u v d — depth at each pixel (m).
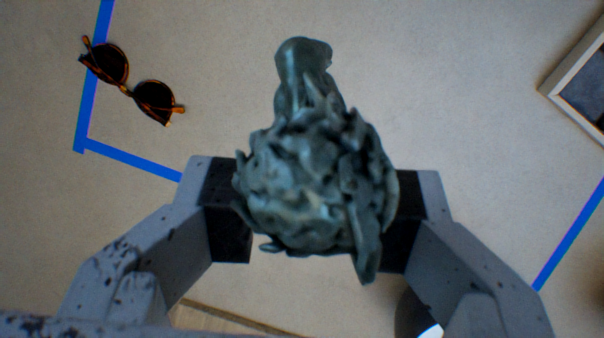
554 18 0.497
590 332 0.665
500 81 0.529
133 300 0.066
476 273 0.073
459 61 0.524
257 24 0.523
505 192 0.583
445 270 0.081
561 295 0.641
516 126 0.549
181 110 0.555
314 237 0.069
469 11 0.501
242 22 0.523
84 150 0.598
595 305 0.645
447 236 0.080
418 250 0.087
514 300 0.069
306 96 0.078
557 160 0.562
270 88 0.551
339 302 0.667
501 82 0.530
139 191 0.617
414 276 0.091
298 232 0.069
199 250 0.088
